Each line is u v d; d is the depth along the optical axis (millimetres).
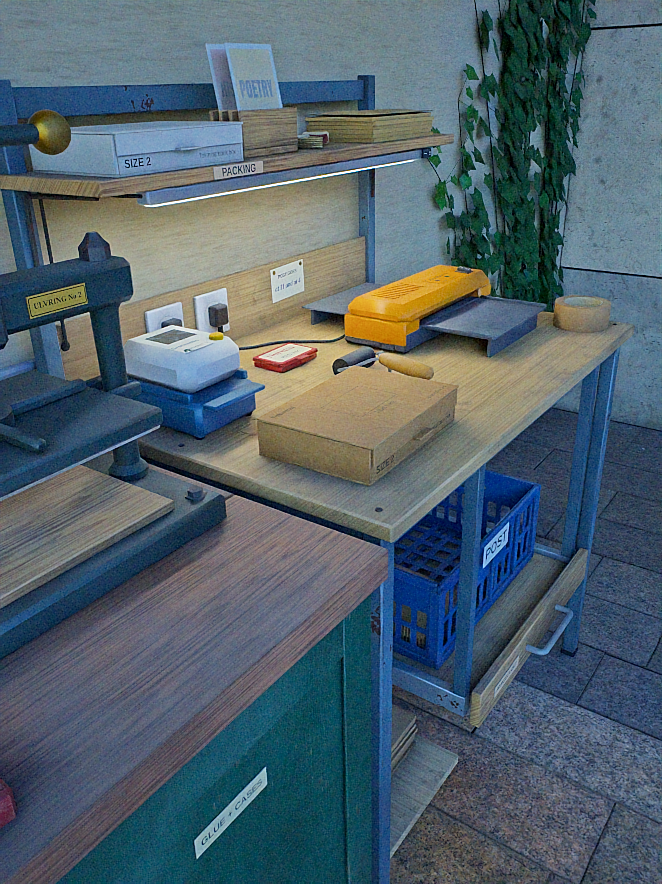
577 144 2853
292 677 752
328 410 1058
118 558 778
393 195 2003
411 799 1363
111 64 1233
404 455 1037
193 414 1088
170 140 1048
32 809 547
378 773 1083
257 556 834
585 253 3065
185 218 1438
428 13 1937
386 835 1154
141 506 845
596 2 2722
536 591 1708
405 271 2145
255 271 1549
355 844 981
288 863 853
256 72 1232
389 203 1996
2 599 701
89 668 679
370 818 1002
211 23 1380
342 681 850
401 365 1275
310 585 783
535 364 1372
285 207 1663
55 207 1212
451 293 1534
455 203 2290
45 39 1134
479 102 2265
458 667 1380
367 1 1727
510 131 2390
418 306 1441
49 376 905
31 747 598
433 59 2006
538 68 2439
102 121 1244
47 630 727
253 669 677
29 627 702
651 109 2743
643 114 2764
